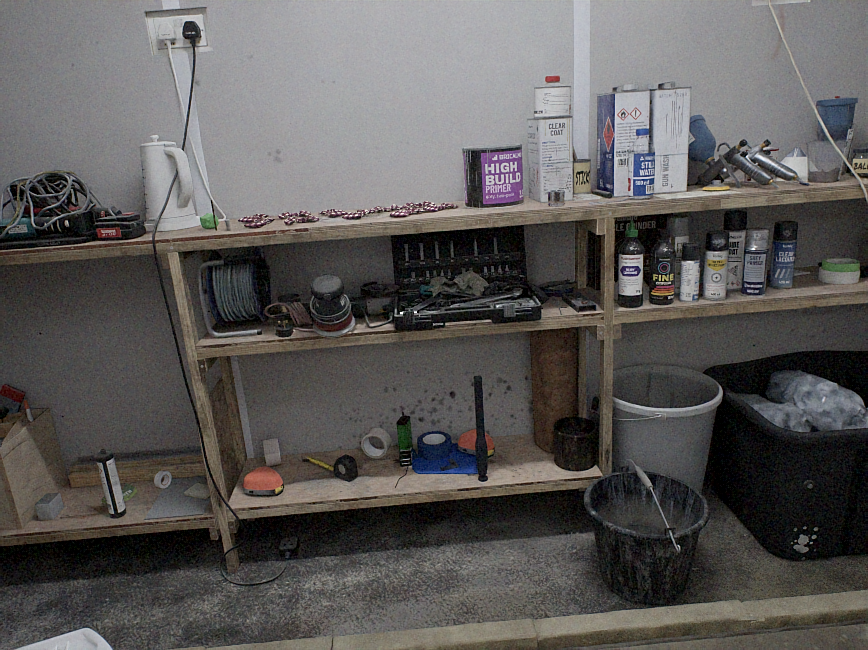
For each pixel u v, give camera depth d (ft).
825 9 6.532
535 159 6.358
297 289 7.088
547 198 6.276
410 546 7.055
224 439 7.096
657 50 6.564
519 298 6.409
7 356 7.140
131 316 7.081
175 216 6.288
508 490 6.729
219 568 6.927
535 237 7.055
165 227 6.247
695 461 6.650
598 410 7.693
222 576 6.798
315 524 7.573
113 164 6.616
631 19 6.467
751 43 6.590
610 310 6.213
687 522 6.264
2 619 6.410
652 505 6.557
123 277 6.954
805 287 6.524
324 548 7.129
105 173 6.638
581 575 6.425
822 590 6.003
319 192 6.801
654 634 5.644
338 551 7.061
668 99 6.071
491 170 6.019
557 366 6.938
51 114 6.450
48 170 6.601
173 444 7.544
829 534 6.275
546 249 7.099
